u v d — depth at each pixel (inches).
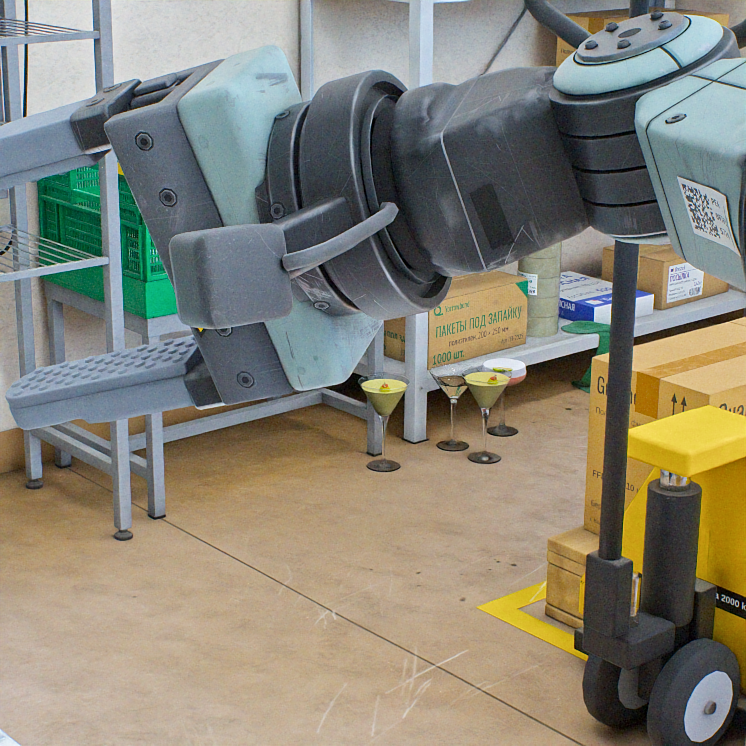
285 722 98.52
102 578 117.73
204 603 113.95
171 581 117.33
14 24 123.21
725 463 90.80
